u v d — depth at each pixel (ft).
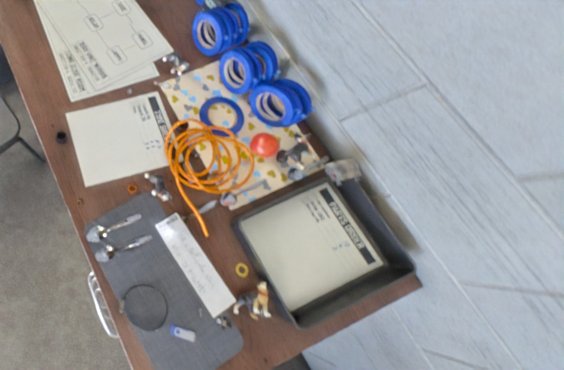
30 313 4.412
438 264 2.163
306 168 2.565
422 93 1.885
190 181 2.543
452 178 1.903
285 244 2.393
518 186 1.654
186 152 2.653
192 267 2.352
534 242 1.669
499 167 1.693
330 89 2.429
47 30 3.048
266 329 2.225
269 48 2.509
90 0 3.168
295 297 2.273
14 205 4.901
